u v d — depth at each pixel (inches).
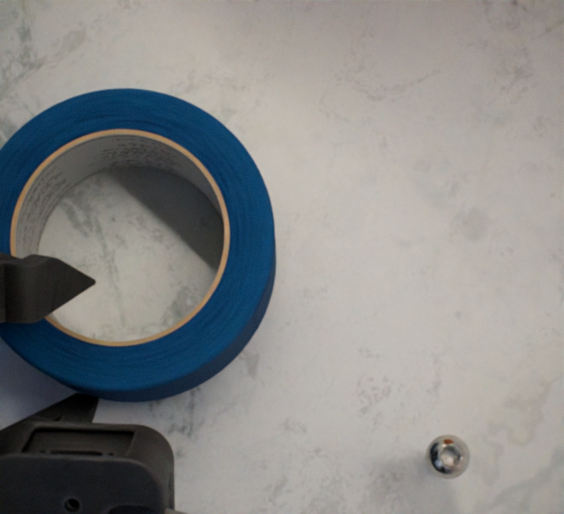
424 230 21.88
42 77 22.36
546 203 21.95
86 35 22.48
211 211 21.95
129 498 13.93
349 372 21.48
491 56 22.40
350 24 22.50
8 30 22.51
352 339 21.57
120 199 21.99
